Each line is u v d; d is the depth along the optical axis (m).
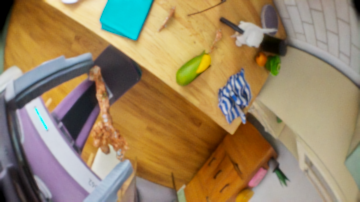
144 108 1.448
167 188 1.639
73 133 0.466
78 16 0.268
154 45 0.397
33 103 0.127
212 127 1.814
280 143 1.304
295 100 0.432
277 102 0.525
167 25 0.380
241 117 0.596
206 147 1.946
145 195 1.384
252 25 0.359
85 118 0.603
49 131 0.168
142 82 1.325
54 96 1.016
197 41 0.425
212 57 0.462
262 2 0.399
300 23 0.328
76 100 0.563
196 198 1.665
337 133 0.187
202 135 1.825
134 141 1.587
